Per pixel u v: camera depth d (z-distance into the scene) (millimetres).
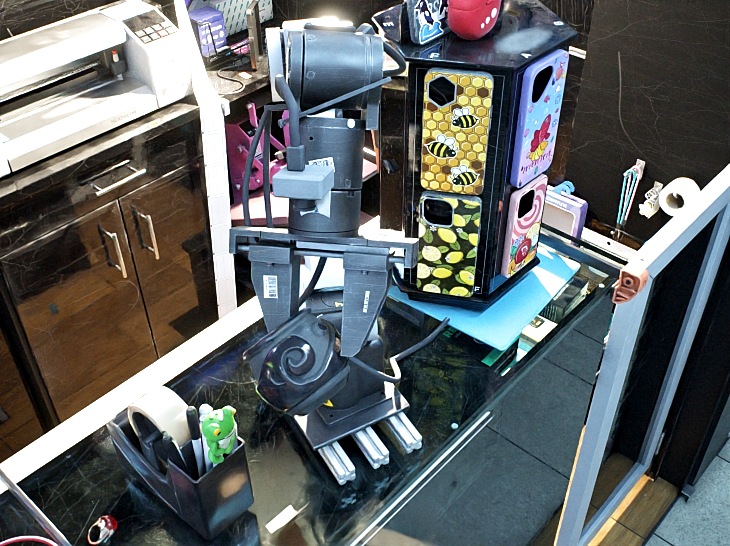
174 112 1836
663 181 1702
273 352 632
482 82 885
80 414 997
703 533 1983
